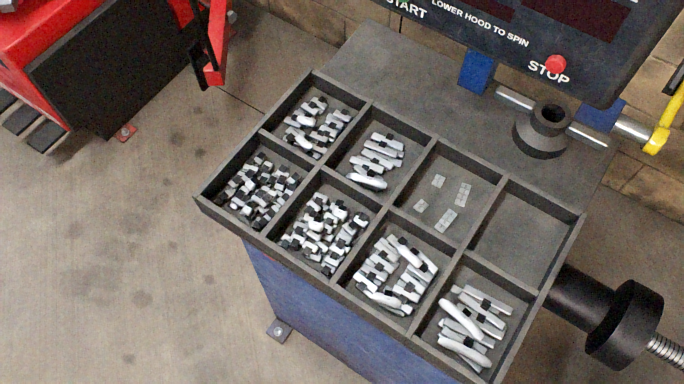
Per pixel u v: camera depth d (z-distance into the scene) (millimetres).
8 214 1929
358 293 905
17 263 1843
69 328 1739
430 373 1093
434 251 939
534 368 1677
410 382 1283
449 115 1074
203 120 2118
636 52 693
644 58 699
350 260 884
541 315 1754
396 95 1098
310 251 923
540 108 989
